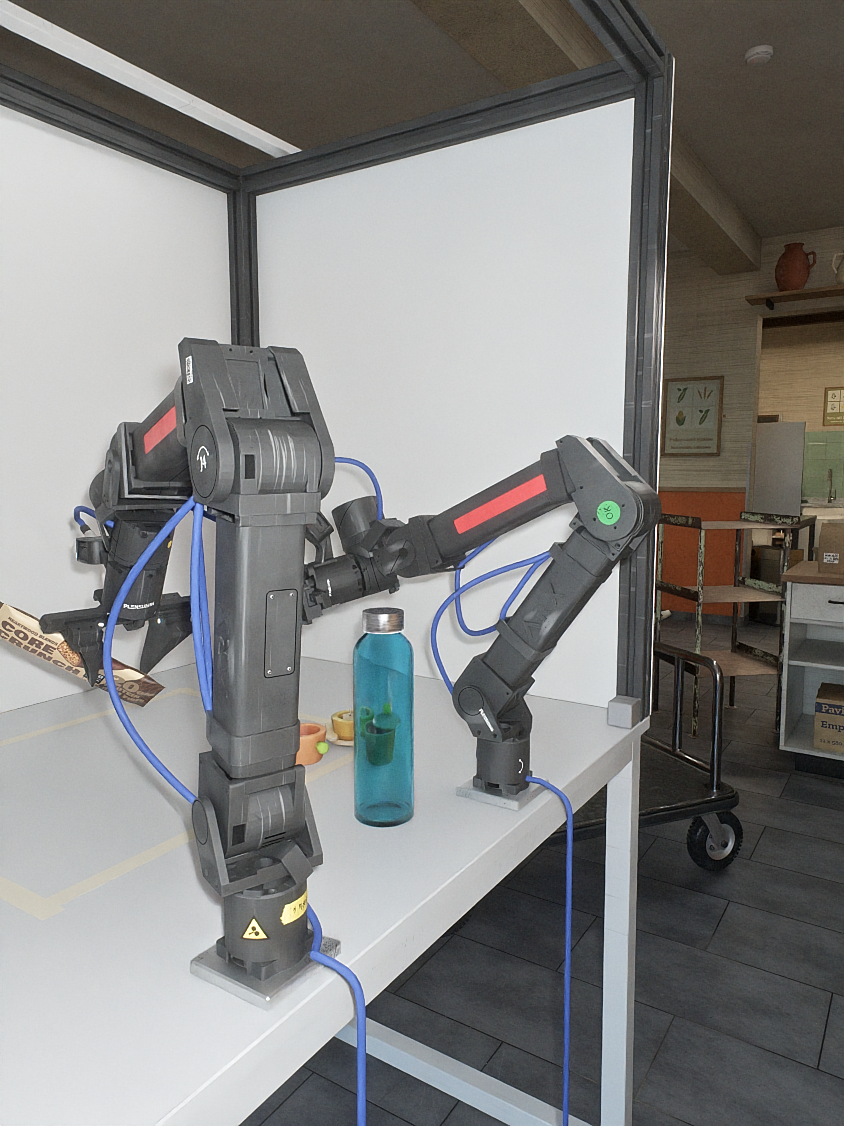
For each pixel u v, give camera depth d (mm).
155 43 3430
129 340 1385
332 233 1466
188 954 621
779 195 5310
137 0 3125
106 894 709
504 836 820
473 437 1343
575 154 1206
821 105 4021
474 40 2936
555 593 842
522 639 866
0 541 1218
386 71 3650
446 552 910
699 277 6555
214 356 547
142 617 815
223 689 572
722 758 3592
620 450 1207
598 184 1191
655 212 1110
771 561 6598
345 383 1481
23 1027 544
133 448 715
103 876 740
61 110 1220
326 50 3473
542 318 1257
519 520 863
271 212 1541
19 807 891
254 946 575
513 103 1220
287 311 1542
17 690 1254
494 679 884
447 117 1273
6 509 1223
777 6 3171
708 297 6531
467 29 2864
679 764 2720
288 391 565
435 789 936
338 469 1508
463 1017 1901
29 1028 543
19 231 1216
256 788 576
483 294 1309
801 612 3341
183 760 1031
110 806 892
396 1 3116
